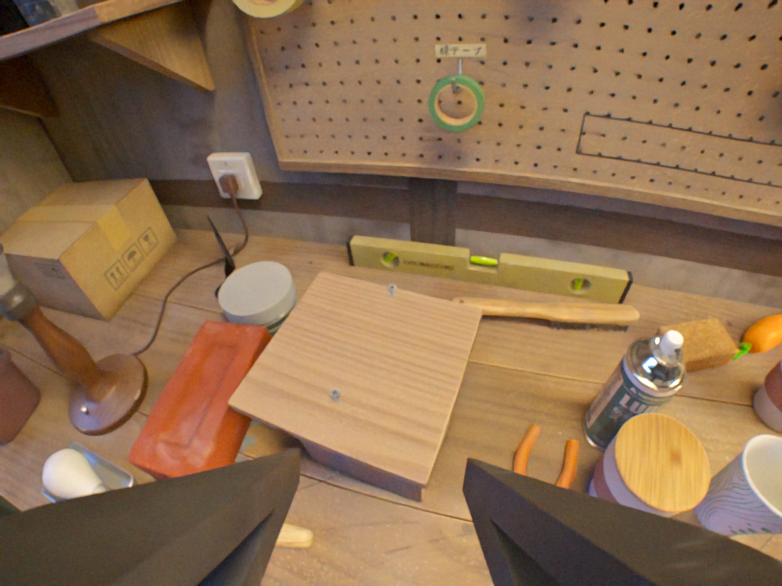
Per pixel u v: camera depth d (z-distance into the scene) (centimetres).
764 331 42.1
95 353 57.7
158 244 72.7
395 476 24.1
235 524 5.5
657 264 52.7
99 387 47.4
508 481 7.1
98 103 62.4
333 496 39.5
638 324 50.7
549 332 51.8
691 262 50.1
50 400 51.3
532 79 38.3
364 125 48.9
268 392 28.9
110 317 62.7
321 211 66.5
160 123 62.3
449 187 55.5
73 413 47.3
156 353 56.5
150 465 37.0
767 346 41.7
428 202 58.6
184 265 71.7
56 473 36.5
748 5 26.2
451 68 40.4
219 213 75.0
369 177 58.7
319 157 54.6
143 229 68.4
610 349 48.5
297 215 69.1
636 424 30.2
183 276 69.3
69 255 53.3
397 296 34.7
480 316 32.1
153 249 71.5
